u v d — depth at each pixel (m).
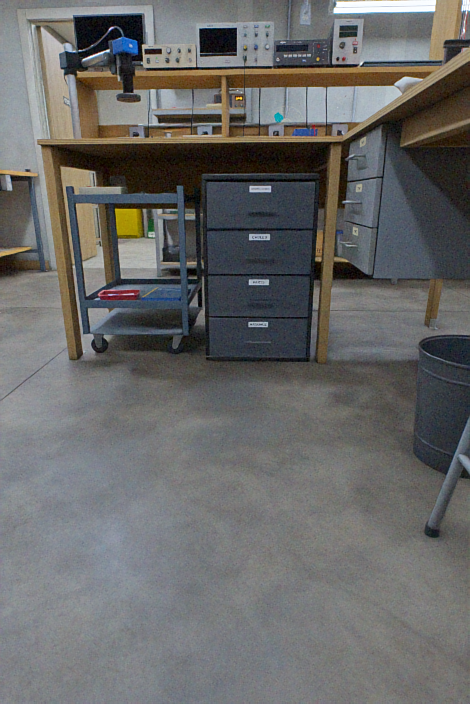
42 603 0.774
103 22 1.911
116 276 2.372
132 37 1.925
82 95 2.001
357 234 1.409
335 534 0.931
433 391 1.095
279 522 0.966
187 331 1.915
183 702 0.622
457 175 1.181
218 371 1.799
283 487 1.082
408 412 1.453
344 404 1.511
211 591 0.797
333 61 1.833
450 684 0.643
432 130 0.931
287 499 1.039
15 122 3.905
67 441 1.288
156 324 2.075
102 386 1.661
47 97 3.943
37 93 3.826
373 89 3.683
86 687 0.641
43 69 3.871
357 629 0.726
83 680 0.651
